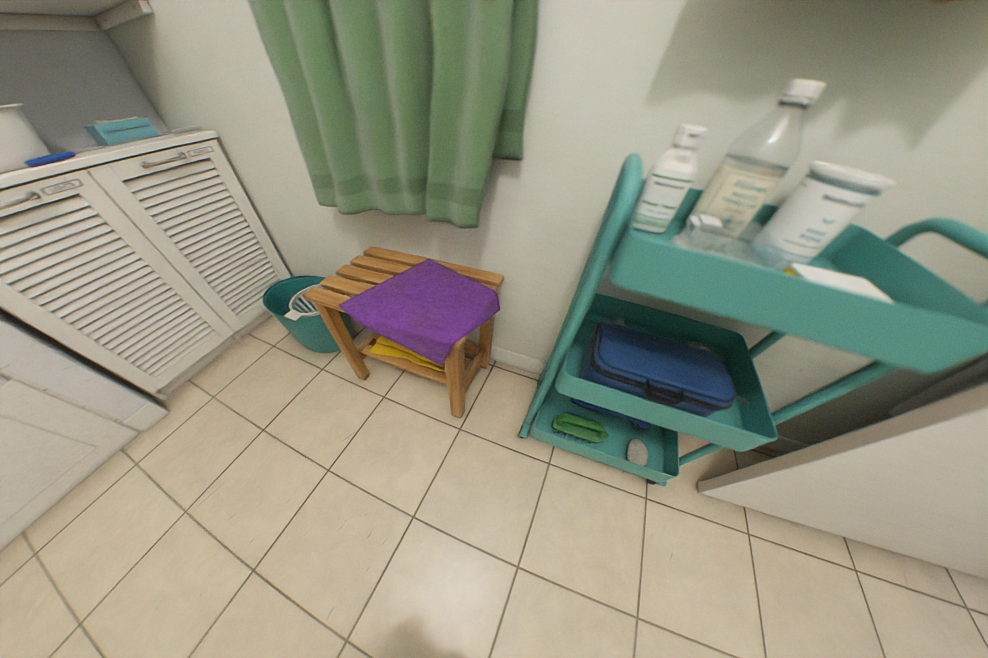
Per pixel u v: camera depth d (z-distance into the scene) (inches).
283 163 30.76
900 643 18.56
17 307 20.55
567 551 25.35
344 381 39.54
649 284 12.04
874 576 22.22
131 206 25.97
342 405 36.73
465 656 19.69
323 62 17.48
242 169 34.26
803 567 23.29
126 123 26.50
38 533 23.03
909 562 22.75
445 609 21.97
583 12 13.45
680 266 10.86
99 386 26.82
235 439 32.41
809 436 28.74
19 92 21.63
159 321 32.26
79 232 23.18
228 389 37.66
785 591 22.04
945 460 13.25
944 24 8.64
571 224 23.46
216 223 34.69
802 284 9.22
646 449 27.83
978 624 18.77
